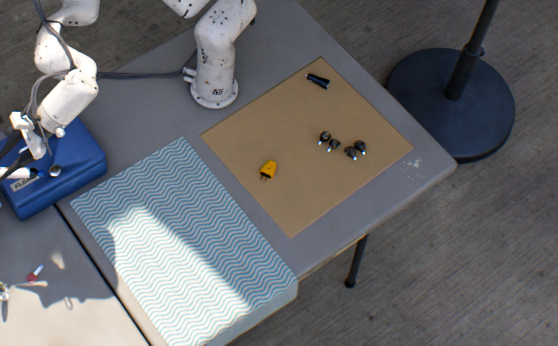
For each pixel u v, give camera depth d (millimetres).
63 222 2163
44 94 3280
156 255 2097
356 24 3425
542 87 3205
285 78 2400
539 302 2697
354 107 2332
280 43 2474
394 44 3358
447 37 3368
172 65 2442
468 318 2681
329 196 2174
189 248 2105
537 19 3403
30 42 3433
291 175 2216
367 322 2694
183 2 2144
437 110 3084
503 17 3417
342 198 2169
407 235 2870
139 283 2054
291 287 2049
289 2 2564
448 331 2659
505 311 2687
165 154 2268
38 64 1880
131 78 2417
